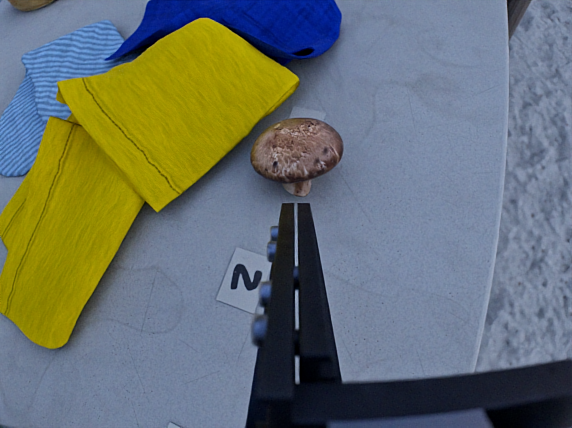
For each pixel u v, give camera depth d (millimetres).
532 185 956
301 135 145
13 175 207
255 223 171
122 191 171
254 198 177
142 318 161
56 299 152
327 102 193
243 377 145
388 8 218
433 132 177
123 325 160
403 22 211
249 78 180
